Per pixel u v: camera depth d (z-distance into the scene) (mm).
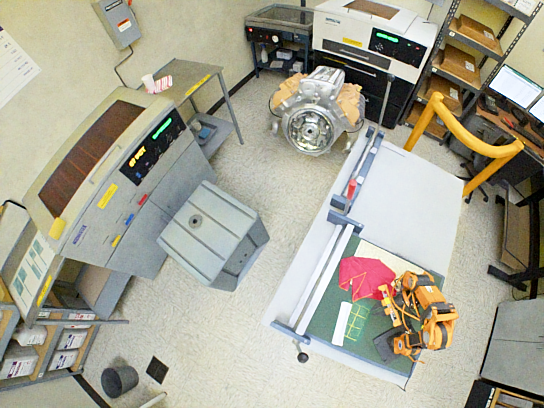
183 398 1368
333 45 1768
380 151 1219
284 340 1631
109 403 1227
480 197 2249
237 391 1447
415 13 1645
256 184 2107
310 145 1937
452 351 1641
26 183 816
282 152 2261
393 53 1581
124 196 1086
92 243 953
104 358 1377
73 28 681
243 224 1358
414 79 1731
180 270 1761
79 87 920
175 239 1290
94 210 907
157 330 1551
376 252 967
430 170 1201
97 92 1063
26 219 874
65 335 1116
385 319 868
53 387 931
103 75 1038
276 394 1466
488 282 1888
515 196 2316
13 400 602
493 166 1420
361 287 894
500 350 1429
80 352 1275
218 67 1397
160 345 1508
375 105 2232
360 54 1746
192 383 1428
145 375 1391
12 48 455
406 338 681
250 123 2396
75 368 1209
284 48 2733
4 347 610
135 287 1659
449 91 1963
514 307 1515
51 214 803
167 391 1370
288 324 836
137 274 1422
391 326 858
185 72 1376
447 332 526
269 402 1436
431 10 1562
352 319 860
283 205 2044
